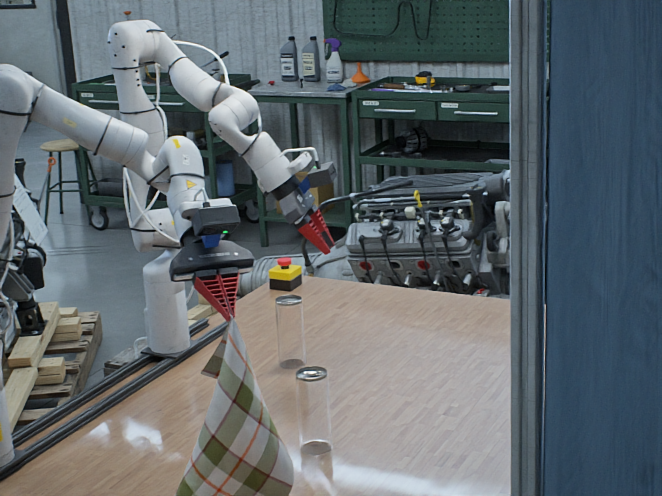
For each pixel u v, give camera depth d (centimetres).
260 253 603.6
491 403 220.7
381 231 374.8
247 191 649.0
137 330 497.9
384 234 370.2
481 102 573.6
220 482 176.9
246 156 220.5
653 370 111.3
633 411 106.7
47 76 1115.8
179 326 247.6
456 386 229.4
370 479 193.4
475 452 201.1
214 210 173.6
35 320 419.8
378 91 554.9
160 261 245.4
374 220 392.3
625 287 99.0
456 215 374.4
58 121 186.1
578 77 76.2
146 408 226.7
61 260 609.8
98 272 585.1
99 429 218.3
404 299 282.8
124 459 205.4
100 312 523.8
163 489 193.7
